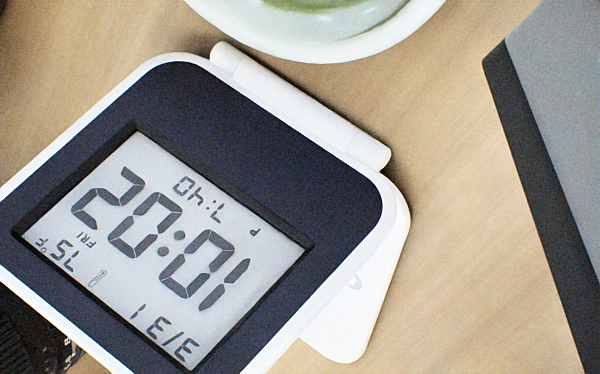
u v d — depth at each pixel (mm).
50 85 336
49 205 259
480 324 272
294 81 272
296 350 323
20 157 366
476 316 272
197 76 276
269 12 241
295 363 326
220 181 261
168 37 293
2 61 346
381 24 217
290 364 328
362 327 294
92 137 267
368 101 260
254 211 258
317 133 266
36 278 248
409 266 278
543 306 257
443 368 288
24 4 325
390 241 270
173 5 286
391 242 270
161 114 270
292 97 268
